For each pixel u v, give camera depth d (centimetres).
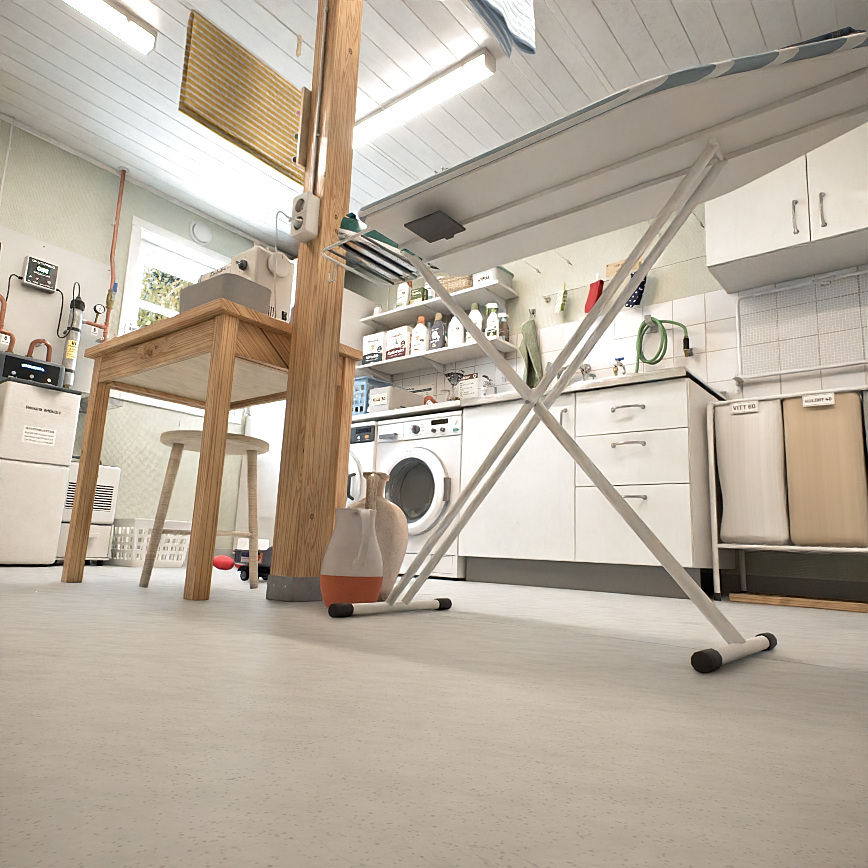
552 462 280.0
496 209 131.5
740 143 109.0
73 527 194.0
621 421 262.8
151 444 379.4
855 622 173.8
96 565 319.4
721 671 81.6
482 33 267.2
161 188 394.3
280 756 41.0
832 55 90.7
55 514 288.0
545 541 275.6
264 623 109.1
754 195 269.1
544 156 114.1
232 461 421.3
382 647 87.7
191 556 150.2
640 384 260.3
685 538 238.8
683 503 241.4
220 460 155.3
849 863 30.4
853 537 222.8
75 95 317.1
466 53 277.9
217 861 27.4
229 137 211.9
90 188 364.9
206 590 149.7
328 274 161.9
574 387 276.9
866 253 260.5
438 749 43.7
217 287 162.9
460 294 380.1
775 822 34.5
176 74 298.9
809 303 280.6
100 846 28.5
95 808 32.4
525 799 35.6
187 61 201.8
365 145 342.6
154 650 78.6
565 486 274.0
